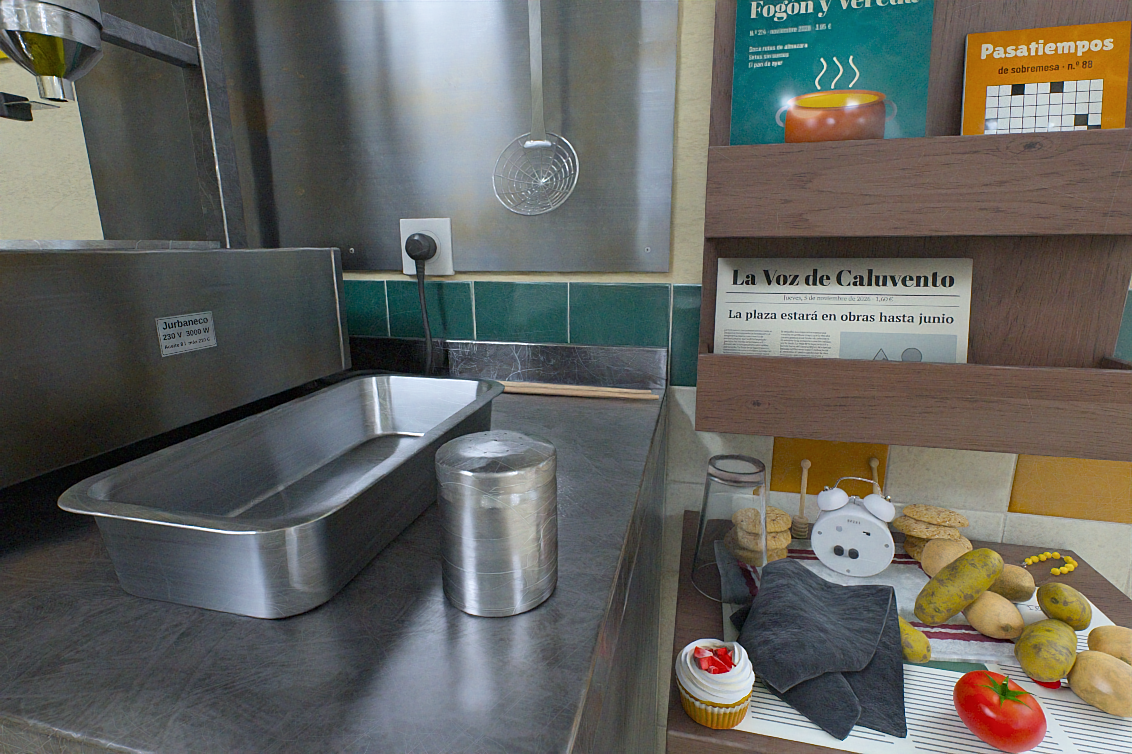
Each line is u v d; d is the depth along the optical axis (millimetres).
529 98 747
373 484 323
